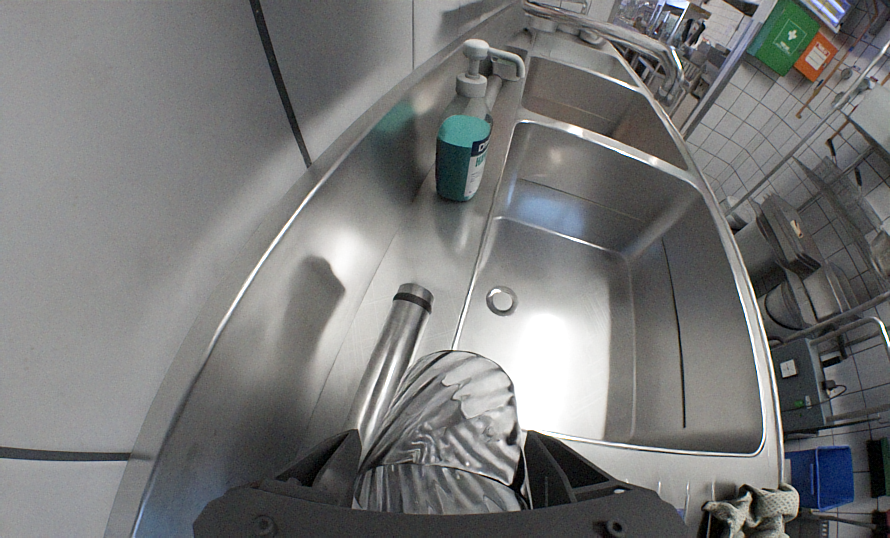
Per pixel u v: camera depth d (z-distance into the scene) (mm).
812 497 372
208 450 92
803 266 858
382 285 280
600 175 545
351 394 221
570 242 726
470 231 327
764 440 203
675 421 375
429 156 359
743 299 315
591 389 520
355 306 255
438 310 271
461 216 339
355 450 104
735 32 3092
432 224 328
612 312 621
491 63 644
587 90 837
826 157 701
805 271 874
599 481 80
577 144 504
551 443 100
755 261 1149
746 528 144
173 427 73
